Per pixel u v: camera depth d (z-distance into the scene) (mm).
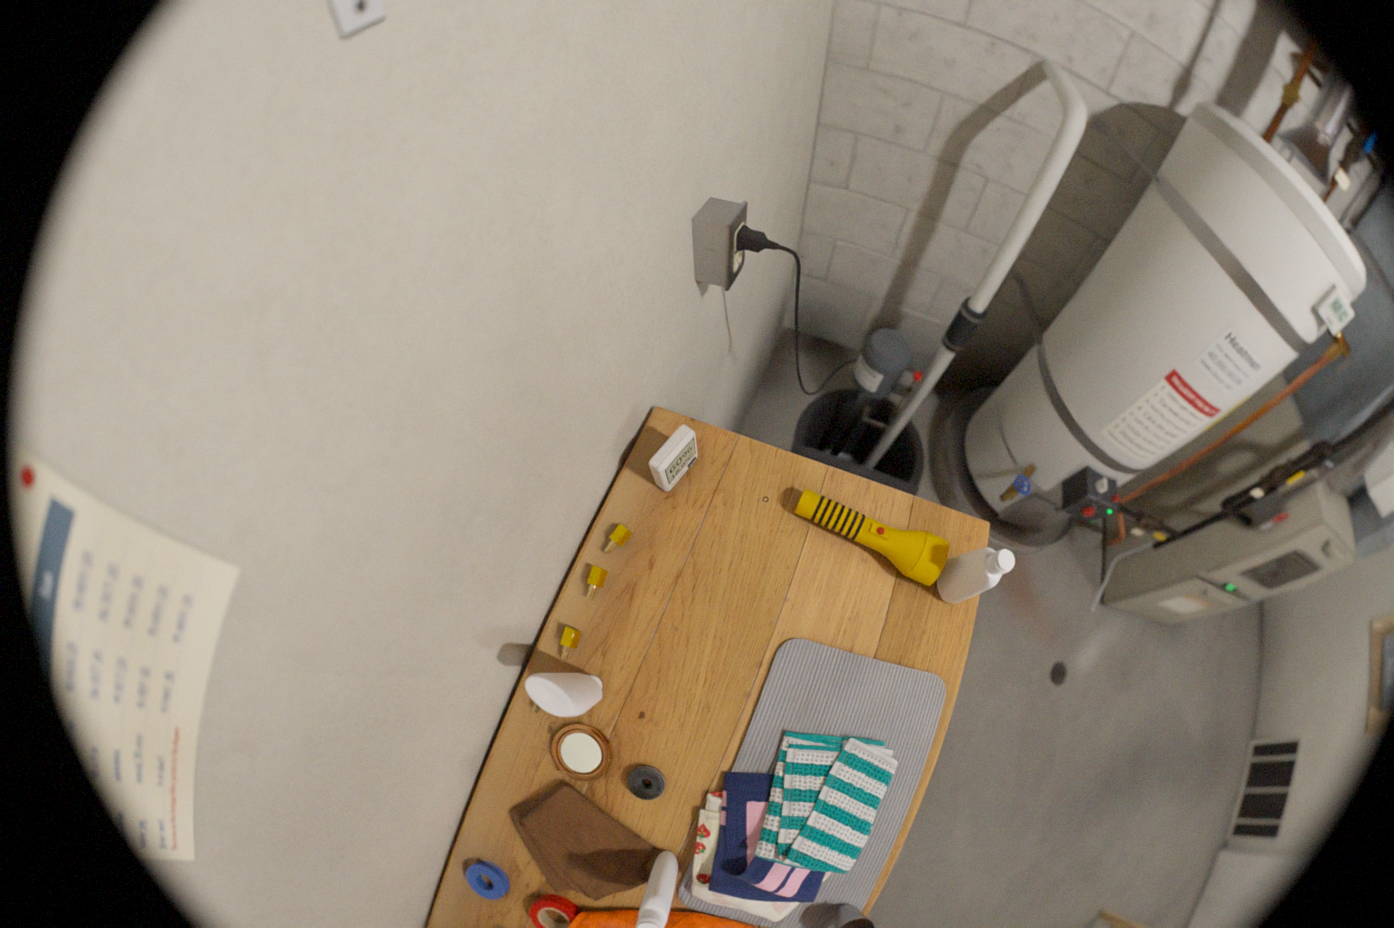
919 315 1440
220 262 70
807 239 1360
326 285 124
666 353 583
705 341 746
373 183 125
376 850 176
